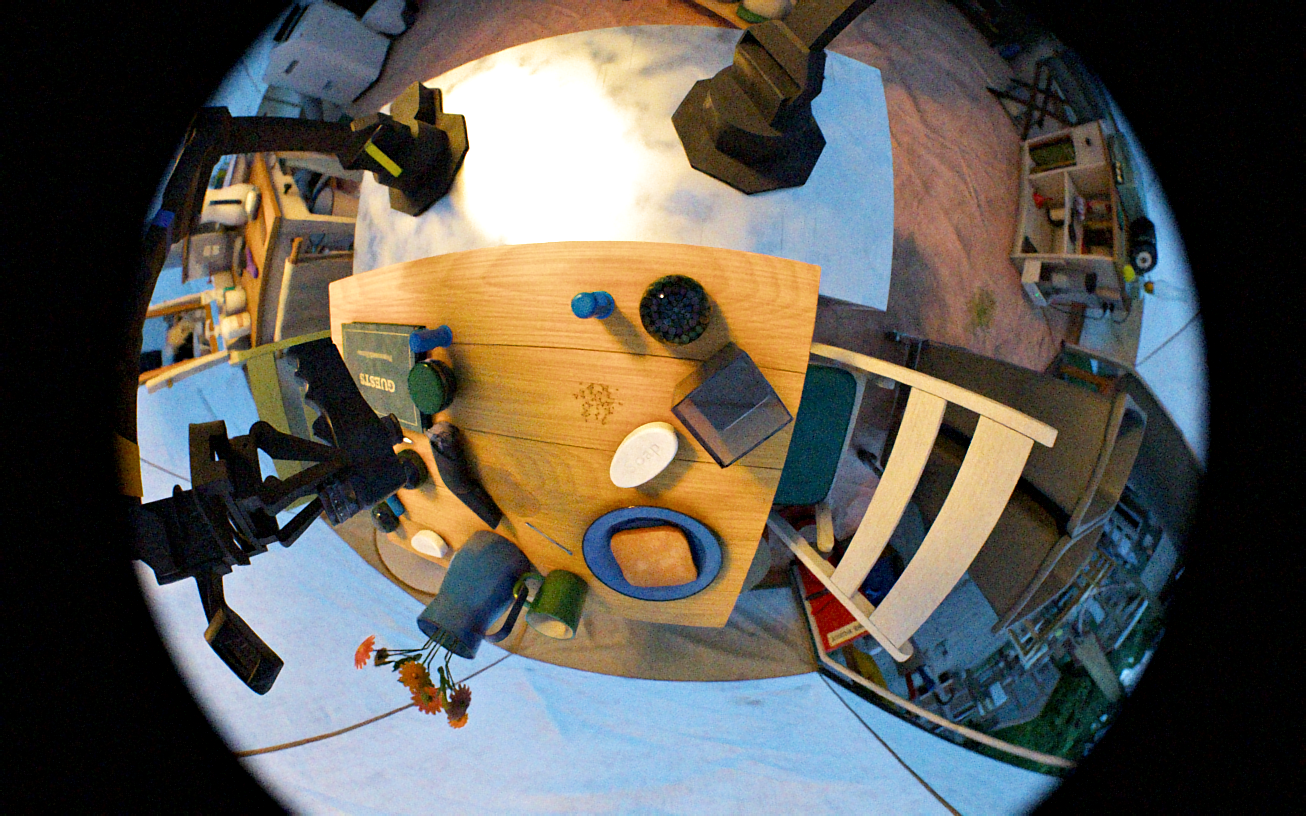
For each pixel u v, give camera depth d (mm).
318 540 627
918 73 444
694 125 292
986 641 1847
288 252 310
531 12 490
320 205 567
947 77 390
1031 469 306
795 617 1025
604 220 357
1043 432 150
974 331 837
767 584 1224
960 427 557
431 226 366
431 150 279
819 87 152
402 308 323
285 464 351
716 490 368
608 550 416
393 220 360
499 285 306
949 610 1465
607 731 412
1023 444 175
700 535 376
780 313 293
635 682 779
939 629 1571
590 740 363
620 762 297
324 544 643
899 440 347
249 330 295
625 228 359
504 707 431
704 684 769
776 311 293
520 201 351
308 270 371
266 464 573
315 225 342
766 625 1014
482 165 330
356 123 143
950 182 642
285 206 245
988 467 218
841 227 328
